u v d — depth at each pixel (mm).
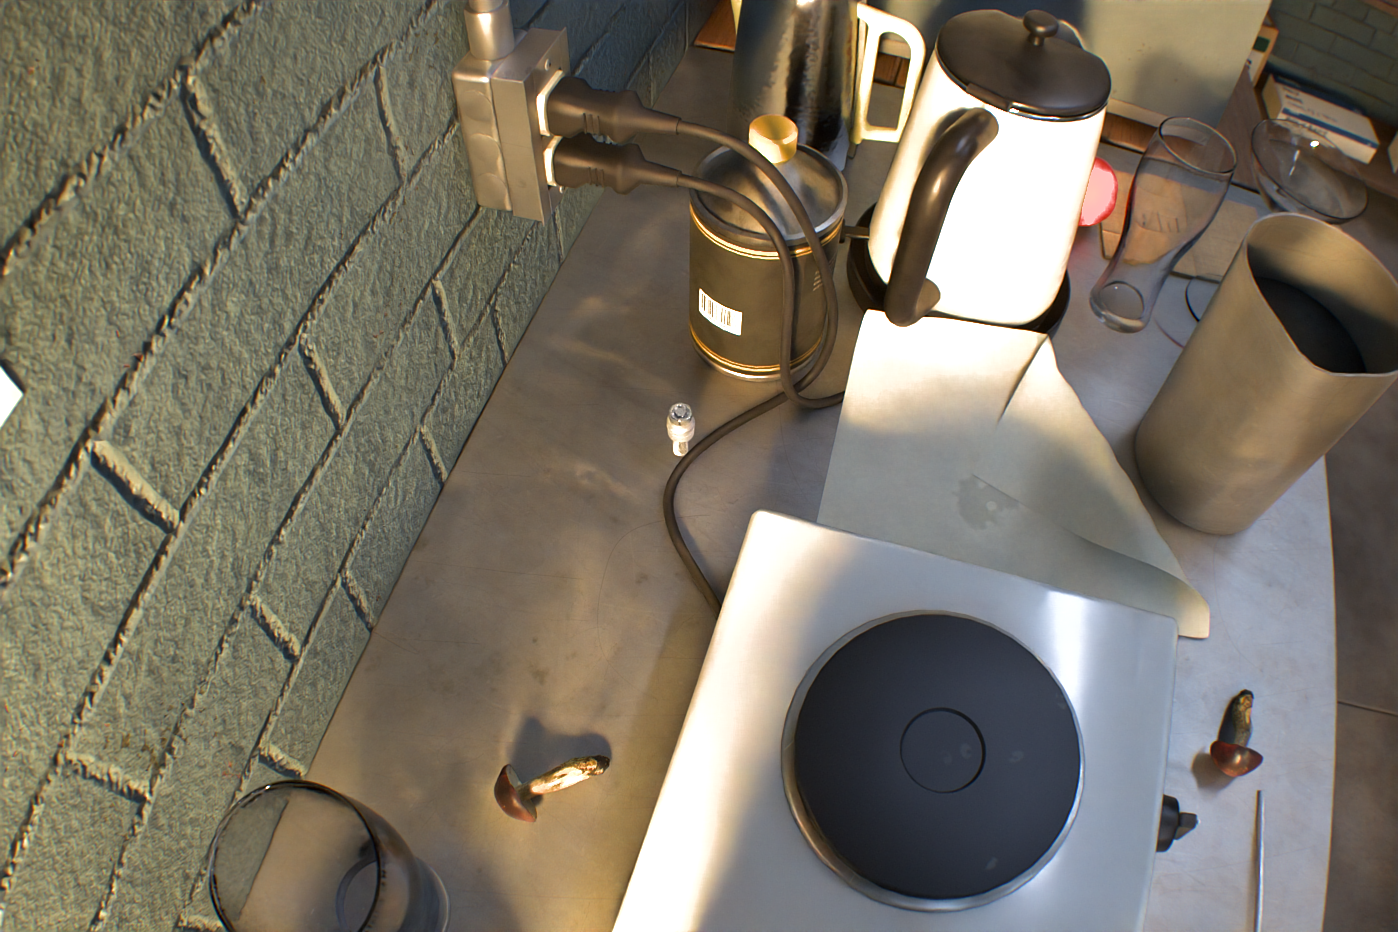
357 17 370
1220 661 543
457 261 546
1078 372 672
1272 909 450
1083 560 584
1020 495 611
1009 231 579
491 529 595
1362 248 482
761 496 611
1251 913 450
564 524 598
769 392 657
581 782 507
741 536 595
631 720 528
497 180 521
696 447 624
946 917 398
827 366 670
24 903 272
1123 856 410
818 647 476
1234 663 542
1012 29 545
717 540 593
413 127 449
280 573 437
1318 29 2073
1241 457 513
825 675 457
